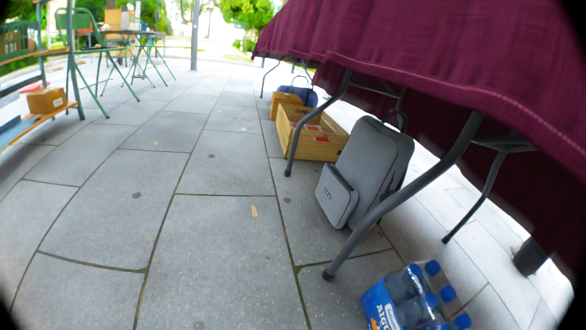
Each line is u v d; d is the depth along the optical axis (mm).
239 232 544
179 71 2892
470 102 90
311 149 969
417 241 633
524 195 413
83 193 483
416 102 934
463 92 97
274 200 700
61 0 1709
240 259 469
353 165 589
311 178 879
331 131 1204
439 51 119
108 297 280
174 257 424
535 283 402
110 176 592
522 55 52
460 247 625
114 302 278
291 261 496
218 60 5380
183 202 592
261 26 26274
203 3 14653
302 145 946
